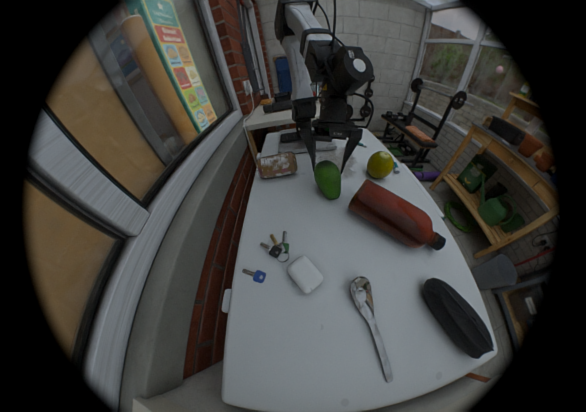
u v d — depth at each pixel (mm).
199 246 303
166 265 221
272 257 262
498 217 602
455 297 130
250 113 796
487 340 74
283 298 214
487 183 823
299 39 222
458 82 2423
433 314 151
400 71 1444
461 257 190
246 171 698
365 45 1253
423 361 114
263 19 1049
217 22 366
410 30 945
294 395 121
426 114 1455
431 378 95
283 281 232
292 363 151
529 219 427
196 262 284
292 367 147
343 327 174
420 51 1113
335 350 155
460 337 101
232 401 115
